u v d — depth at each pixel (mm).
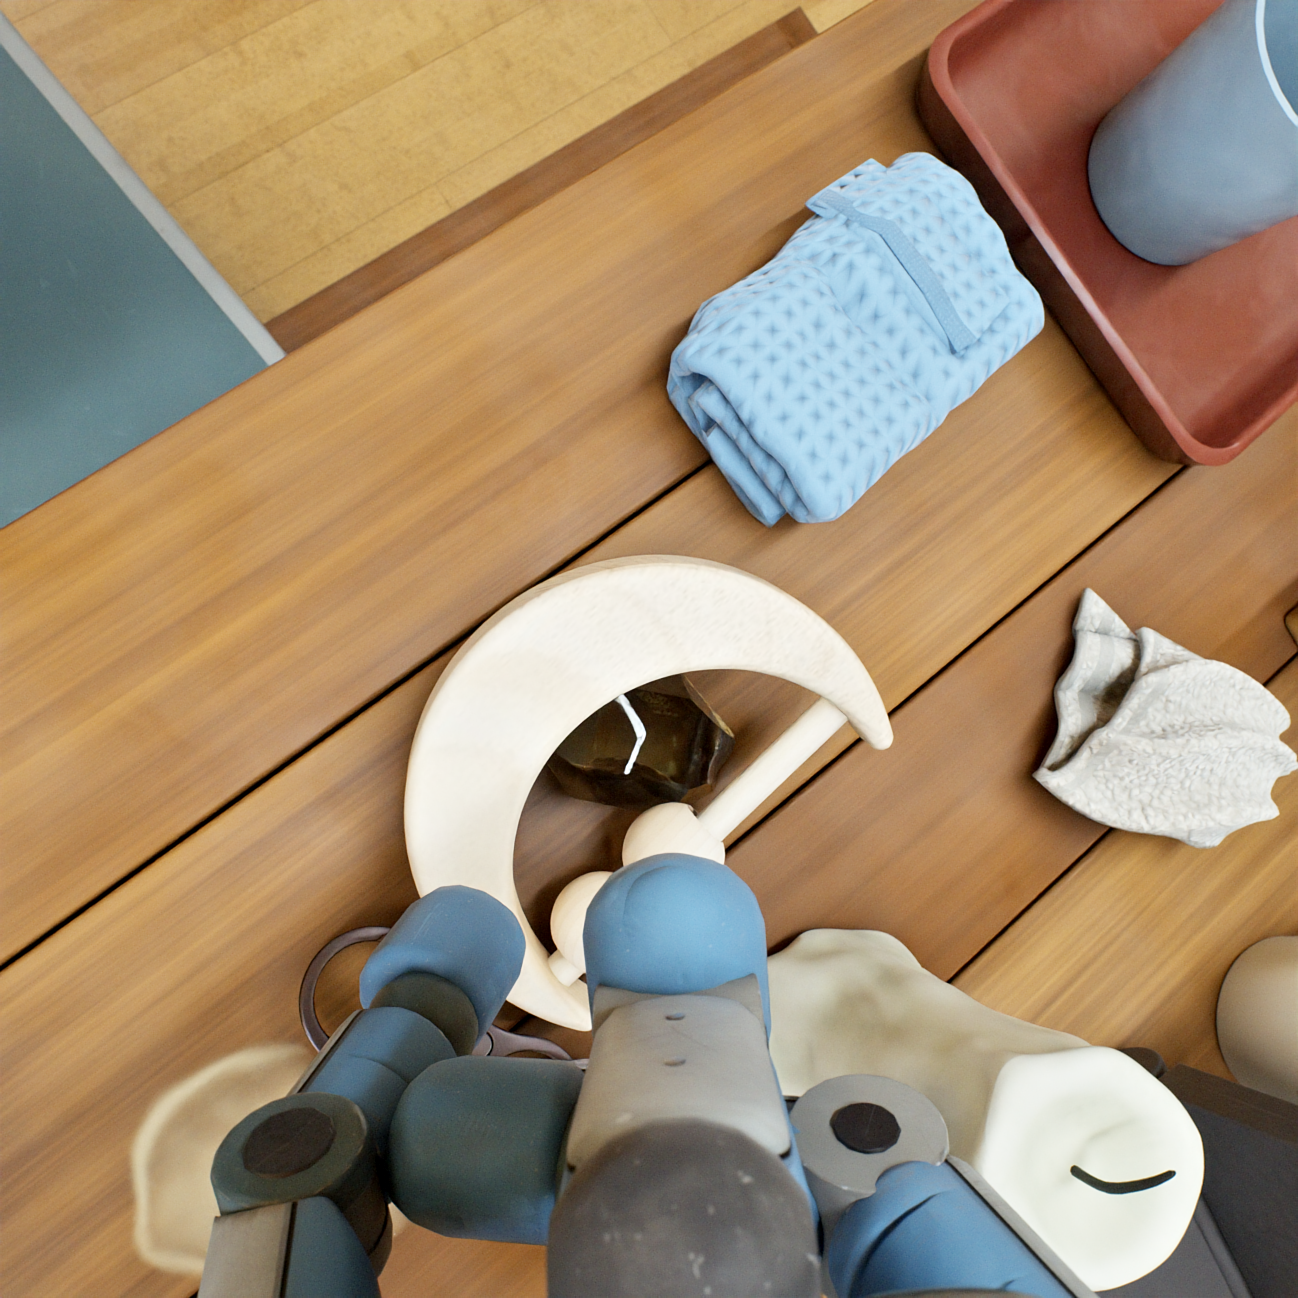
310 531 285
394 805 285
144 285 733
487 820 260
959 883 326
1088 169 348
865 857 319
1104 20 357
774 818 313
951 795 328
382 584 289
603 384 309
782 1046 283
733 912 146
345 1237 144
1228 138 297
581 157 1088
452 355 298
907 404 297
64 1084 261
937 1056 228
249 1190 149
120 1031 265
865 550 326
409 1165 157
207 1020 270
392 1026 178
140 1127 265
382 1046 174
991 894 329
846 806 319
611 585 252
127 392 726
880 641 325
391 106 1042
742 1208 85
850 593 324
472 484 297
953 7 348
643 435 311
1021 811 334
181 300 739
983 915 328
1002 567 338
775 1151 98
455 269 300
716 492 315
